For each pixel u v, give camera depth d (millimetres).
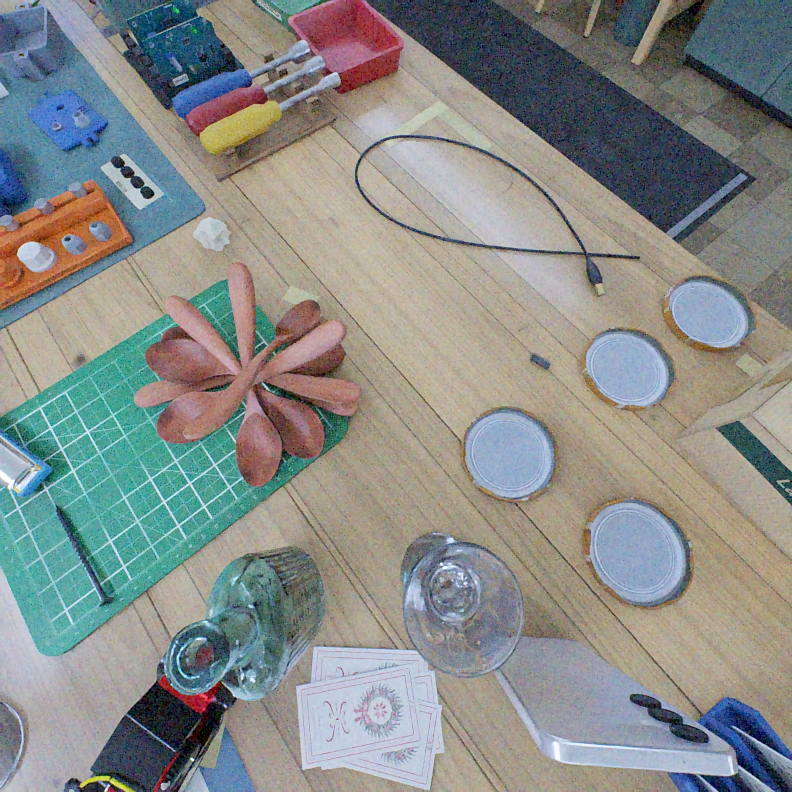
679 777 261
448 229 444
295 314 406
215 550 333
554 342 396
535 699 193
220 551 333
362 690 296
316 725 289
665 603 309
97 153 484
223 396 296
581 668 242
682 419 368
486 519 340
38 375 388
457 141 484
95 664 306
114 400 375
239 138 449
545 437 362
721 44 1686
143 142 490
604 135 1710
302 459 355
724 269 1481
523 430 365
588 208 452
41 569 326
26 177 472
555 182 465
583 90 1805
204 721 275
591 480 350
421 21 1983
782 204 1581
